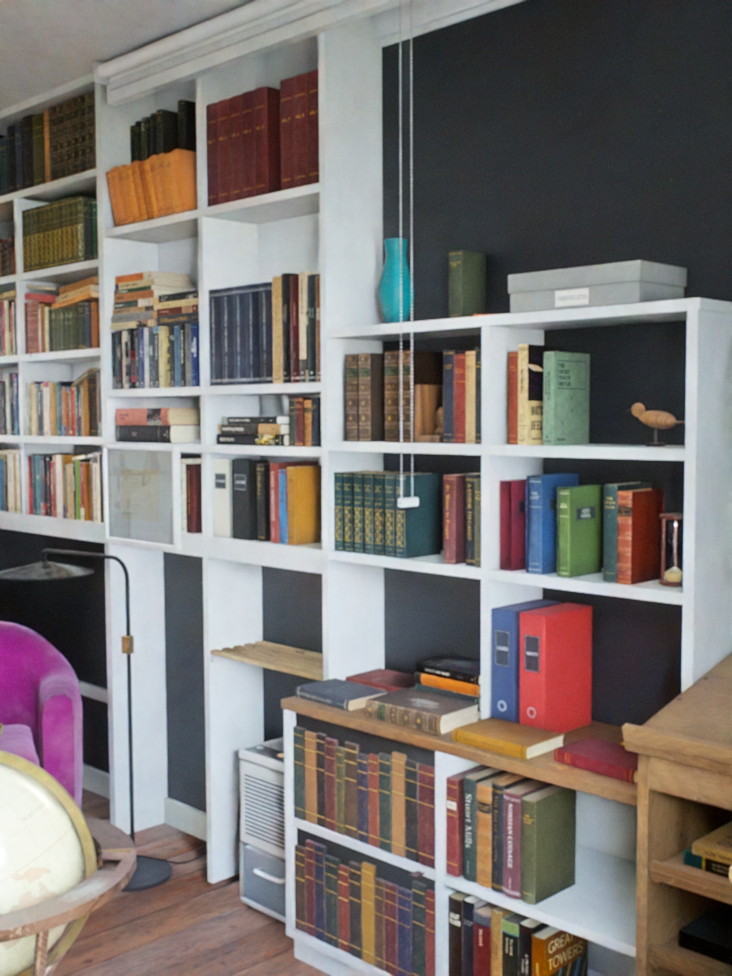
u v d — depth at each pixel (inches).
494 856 103.19
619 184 107.56
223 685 144.95
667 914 89.11
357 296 127.56
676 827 89.50
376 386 121.82
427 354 118.53
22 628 164.88
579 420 107.68
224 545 139.59
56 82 159.23
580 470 112.42
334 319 125.20
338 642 127.92
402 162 127.14
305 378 128.40
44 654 163.31
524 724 107.79
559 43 111.51
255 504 137.05
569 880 104.17
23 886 66.48
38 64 151.05
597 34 108.40
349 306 126.74
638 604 108.53
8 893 65.86
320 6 119.03
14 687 162.70
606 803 111.95
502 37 116.38
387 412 119.32
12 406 177.44
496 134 117.59
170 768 166.05
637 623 108.72
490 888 104.14
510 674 108.68
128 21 134.77
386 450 118.99
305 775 120.93
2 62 150.12
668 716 88.50
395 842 111.77
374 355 121.39
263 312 132.77
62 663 163.47
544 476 105.94
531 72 114.06
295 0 120.19
